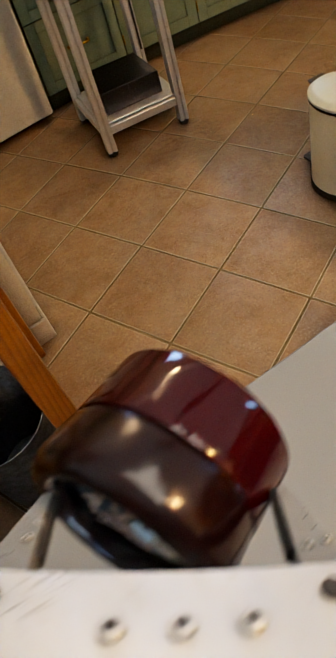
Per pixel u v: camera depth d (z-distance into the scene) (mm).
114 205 2017
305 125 2091
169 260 1786
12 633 103
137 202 1999
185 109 2201
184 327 1611
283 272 1660
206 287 1686
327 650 98
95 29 2379
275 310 1581
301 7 2786
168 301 1683
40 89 2366
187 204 1936
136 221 1936
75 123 2452
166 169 2086
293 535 163
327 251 1675
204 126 2217
